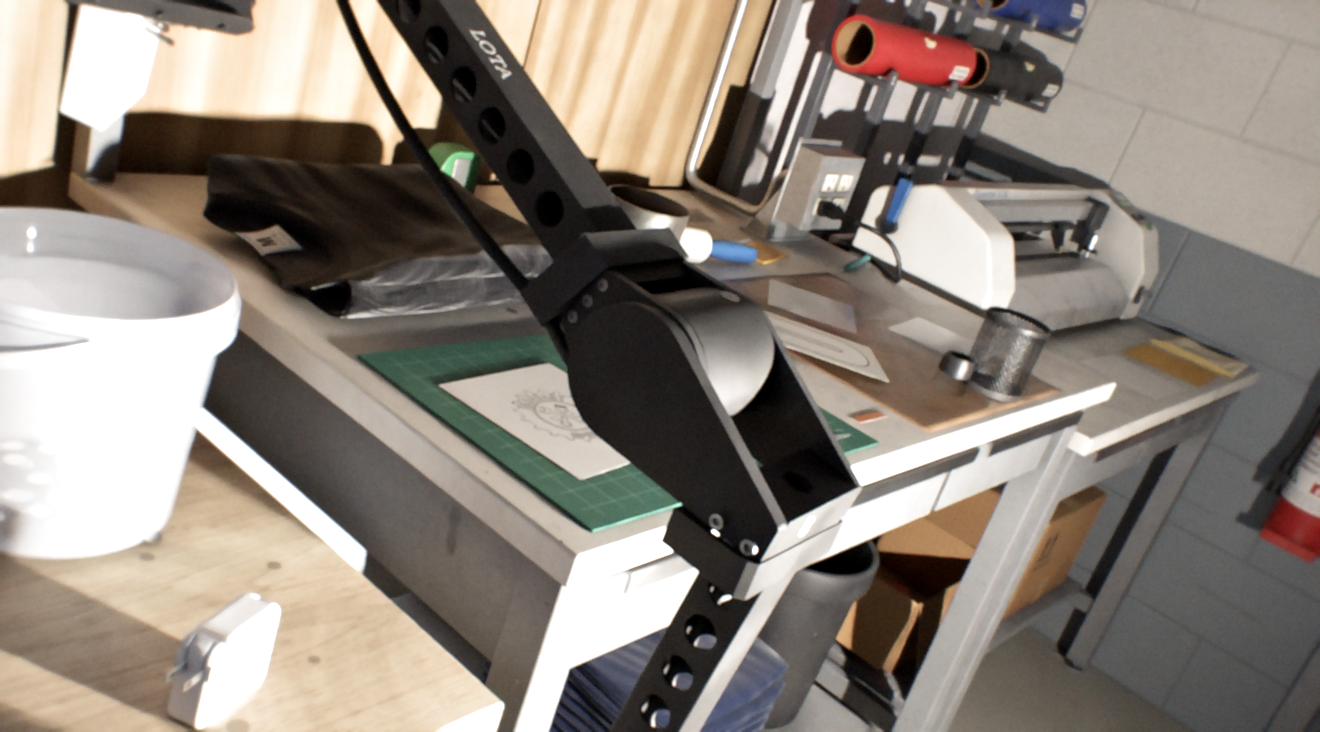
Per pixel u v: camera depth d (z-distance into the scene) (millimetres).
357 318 1138
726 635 563
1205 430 2588
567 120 1799
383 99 601
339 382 1022
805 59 2244
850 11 2134
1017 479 1805
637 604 1036
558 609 915
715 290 583
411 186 1371
